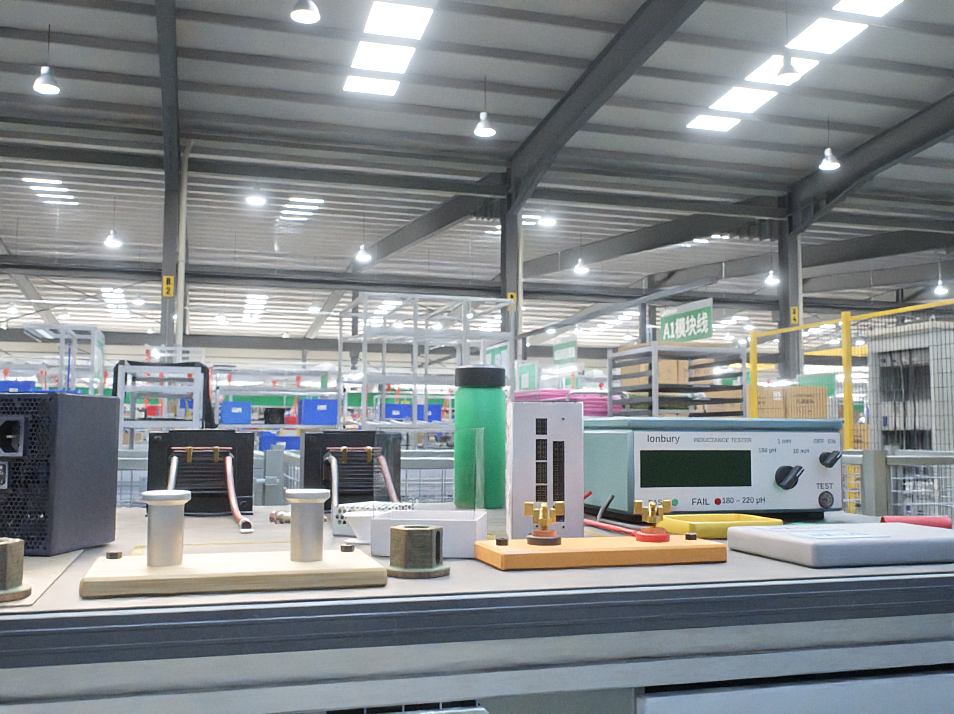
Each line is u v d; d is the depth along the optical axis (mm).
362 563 615
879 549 702
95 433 783
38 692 528
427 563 639
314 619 546
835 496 1077
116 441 819
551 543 700
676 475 1022
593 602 596
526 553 671
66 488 738
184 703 539
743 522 884
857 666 665
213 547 795
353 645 552
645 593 606
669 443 1023
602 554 687
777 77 16778
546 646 602
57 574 631
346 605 553
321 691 560
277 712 553
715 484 1035
